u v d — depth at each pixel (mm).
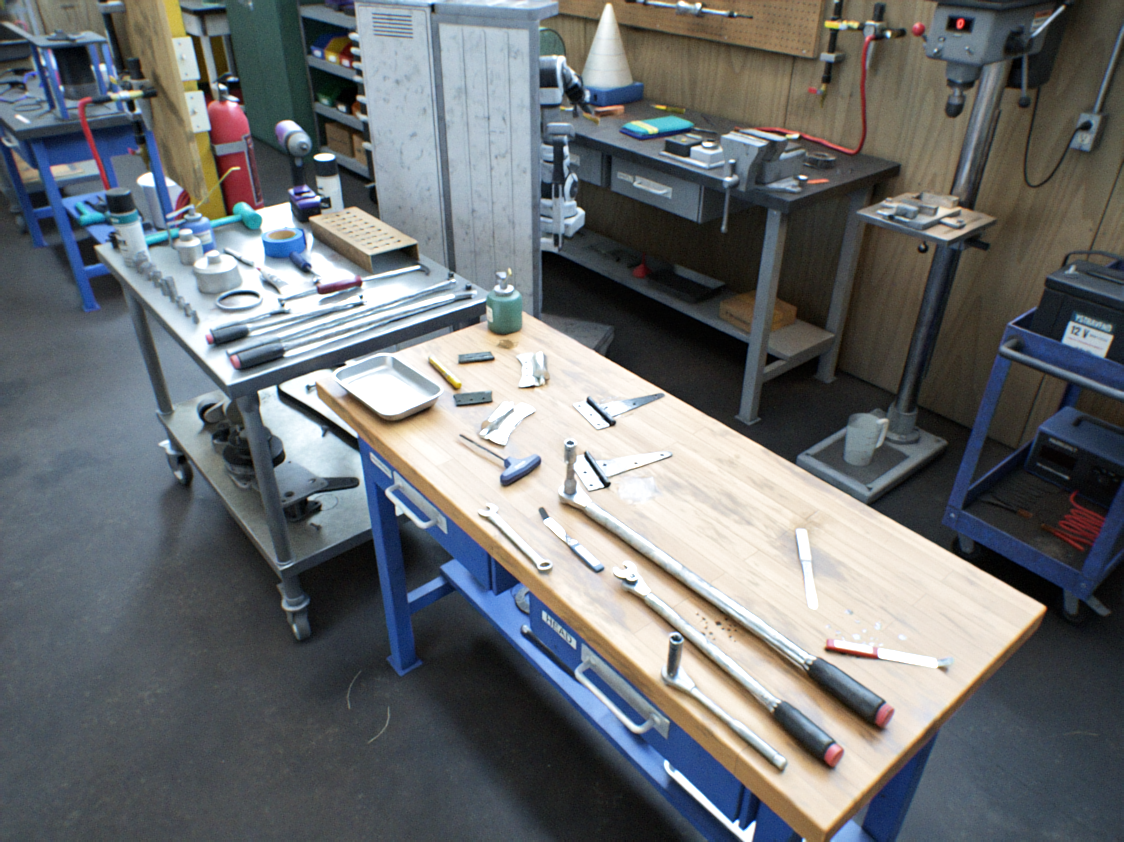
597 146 3262
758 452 1578
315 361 1887
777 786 1003
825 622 1222
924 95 2876
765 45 3257
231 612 2388
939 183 2943
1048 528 2504
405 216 2746
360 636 2317
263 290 2167
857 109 3083
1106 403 2767
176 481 2894
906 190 3046
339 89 5615
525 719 2094
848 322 3437
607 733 1785
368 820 1870
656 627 1212
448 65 2423
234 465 2347
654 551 1313
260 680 2189
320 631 2331
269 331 1976
